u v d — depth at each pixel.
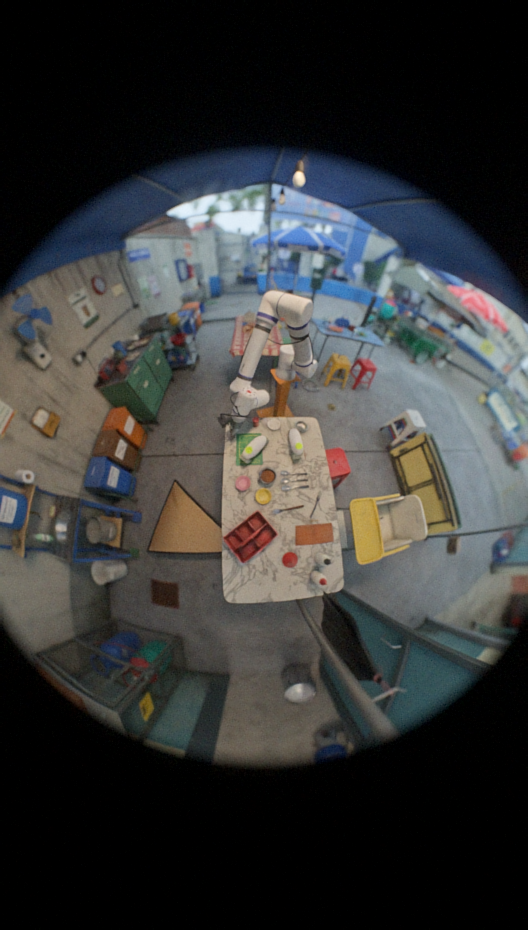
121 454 1.453
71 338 0.785
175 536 1.312
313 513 0.915
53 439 0.804
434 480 1.289
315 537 0.854
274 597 0.714
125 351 1.474
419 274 1.333
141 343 1.592
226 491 0.958
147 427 1.904
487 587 0.911
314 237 1.216
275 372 1.428
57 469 0.845
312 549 0.828
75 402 1.015
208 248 2.930
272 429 1.123
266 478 0.978
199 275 3.315
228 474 1.003
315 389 2.370
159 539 1.286
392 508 1.078
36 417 0.613
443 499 1.145
